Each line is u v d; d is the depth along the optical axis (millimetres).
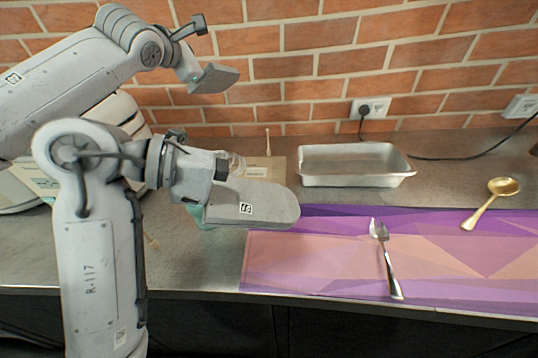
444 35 644
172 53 409
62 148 195
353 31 647
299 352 832
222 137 924
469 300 392
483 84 718
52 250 543
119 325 253
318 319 576
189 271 467
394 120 814
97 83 316
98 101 337
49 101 287
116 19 325
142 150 230
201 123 893
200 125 899
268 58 710
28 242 568
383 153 692
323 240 495
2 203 600
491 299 392
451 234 489
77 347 239
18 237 584
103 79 320
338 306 418
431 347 616
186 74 438
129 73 349
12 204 615
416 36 648
